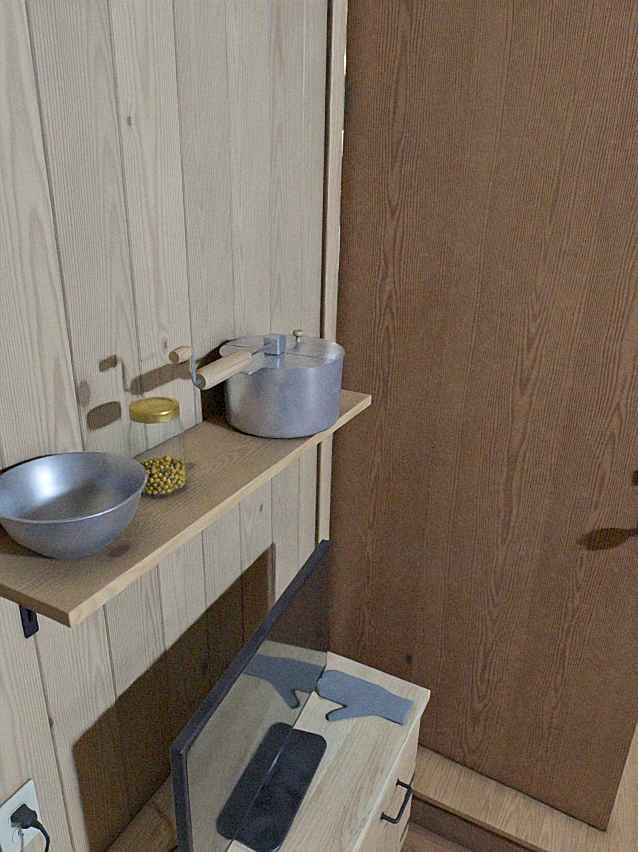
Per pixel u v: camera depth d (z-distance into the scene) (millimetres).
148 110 953
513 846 1761
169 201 1031
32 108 785
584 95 1224
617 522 1453
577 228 1303
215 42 1055
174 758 939
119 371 1006
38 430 888
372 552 1842
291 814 1281
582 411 1414
